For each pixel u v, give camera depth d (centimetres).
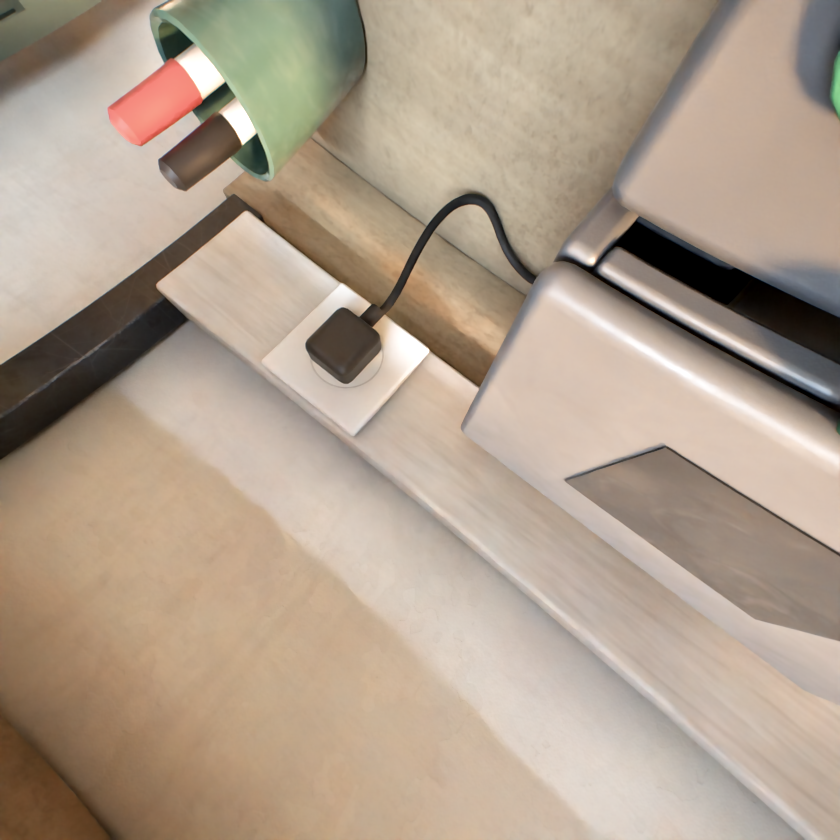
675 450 11.6
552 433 15.5
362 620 28.7
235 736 27.0
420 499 26.6
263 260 30.9
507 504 26.4
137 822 26.0
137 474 31.1
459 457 27.1
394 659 28.2
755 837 26.8
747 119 7.5
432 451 27.2
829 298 8.8
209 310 29.6
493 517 26.1
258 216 33.7
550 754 27.2
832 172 7.4
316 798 26.3
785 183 7.8
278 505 30.7
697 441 10.7
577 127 22.3
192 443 31.8
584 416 13.1
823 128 7.1
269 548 29.9
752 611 16.7
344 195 36.0
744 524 12.3
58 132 38.9
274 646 28.2
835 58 6.4
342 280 33.8
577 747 27.3
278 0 23.3
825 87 6.9
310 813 26.1
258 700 27.4
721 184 8.3
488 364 32.1
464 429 22.3
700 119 7.8
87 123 39.3
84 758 26.7
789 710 24.1
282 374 27.5
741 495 11.3
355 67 27.1
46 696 27.5
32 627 28.4
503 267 33.1
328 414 26.9
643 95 19.8
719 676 24.3
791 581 13.2
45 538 29.8
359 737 27.1
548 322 10.6
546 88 22.0
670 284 9.7
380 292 33.6
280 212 35.3
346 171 36.7
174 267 32.1
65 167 38.1
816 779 23.4
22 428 30.2
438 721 27.4
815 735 23.8
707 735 23.6
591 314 9.7
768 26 6.8
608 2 18.5
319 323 28.6
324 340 25.6
